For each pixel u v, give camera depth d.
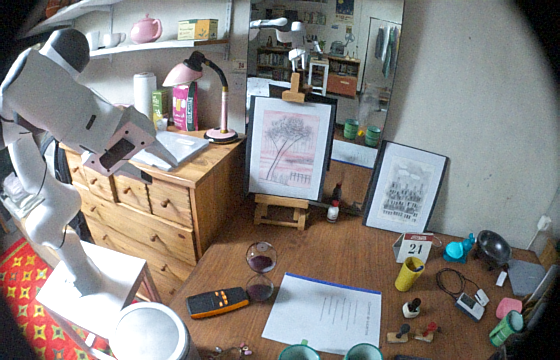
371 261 0.876
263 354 0.566
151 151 0.407
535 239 0.856
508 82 0.657
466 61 0.698
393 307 0.701
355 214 1.124
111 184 0.885
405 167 0.939
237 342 0.589
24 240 1.482
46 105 0.224
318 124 0.890
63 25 1.095
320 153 0.924
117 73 1.147
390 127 0.913
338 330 0.635
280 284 0.775
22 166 0.502
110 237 1.104
